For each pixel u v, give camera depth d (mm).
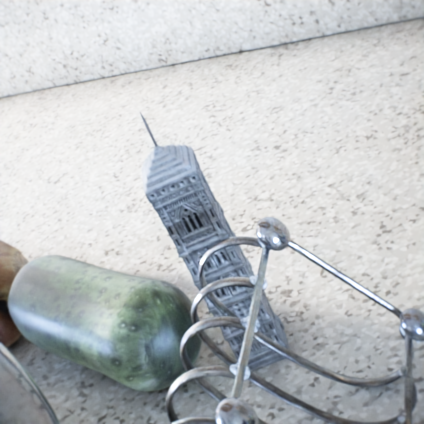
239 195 656
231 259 475
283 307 541
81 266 559
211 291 408
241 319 383
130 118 833
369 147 637
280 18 808
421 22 751
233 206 648
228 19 830
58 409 551
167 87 854
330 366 487
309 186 629
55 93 956
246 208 640
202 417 348
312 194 620
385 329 492
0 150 897
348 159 636
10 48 959
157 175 453
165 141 769
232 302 487
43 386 574
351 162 631
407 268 523
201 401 506
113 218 704
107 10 878
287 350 461
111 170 768
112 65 917
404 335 438
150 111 828
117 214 706
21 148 880
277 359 506
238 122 743
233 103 773
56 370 582
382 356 478
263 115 736
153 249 647
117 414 526
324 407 466
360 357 484
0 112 978
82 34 909
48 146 858
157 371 499
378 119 661
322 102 713
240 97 777
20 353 613
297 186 635
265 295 512
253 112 746
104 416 529
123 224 690
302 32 808
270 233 412
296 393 482
